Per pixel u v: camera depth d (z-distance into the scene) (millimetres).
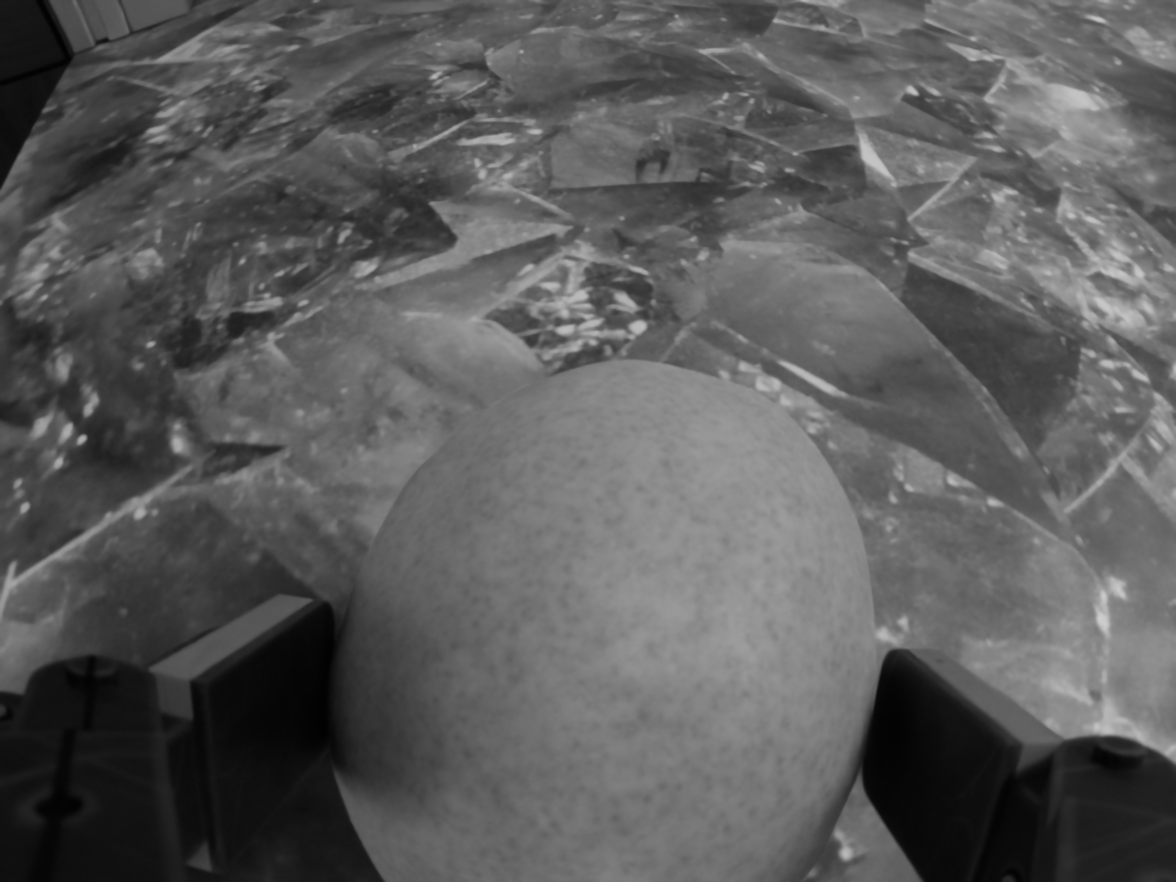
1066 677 135
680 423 92
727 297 206
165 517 167
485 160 251
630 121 264
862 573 93
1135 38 348
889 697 93
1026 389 183
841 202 232
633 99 275
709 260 215
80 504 170
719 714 72
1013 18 350
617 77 286
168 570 158
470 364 193
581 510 81
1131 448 170
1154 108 291
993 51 317
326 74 305
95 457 179
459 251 221
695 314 202
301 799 128
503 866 69
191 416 186
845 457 172
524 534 80
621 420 91
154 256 231
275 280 218
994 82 294
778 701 74
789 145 253
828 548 86
